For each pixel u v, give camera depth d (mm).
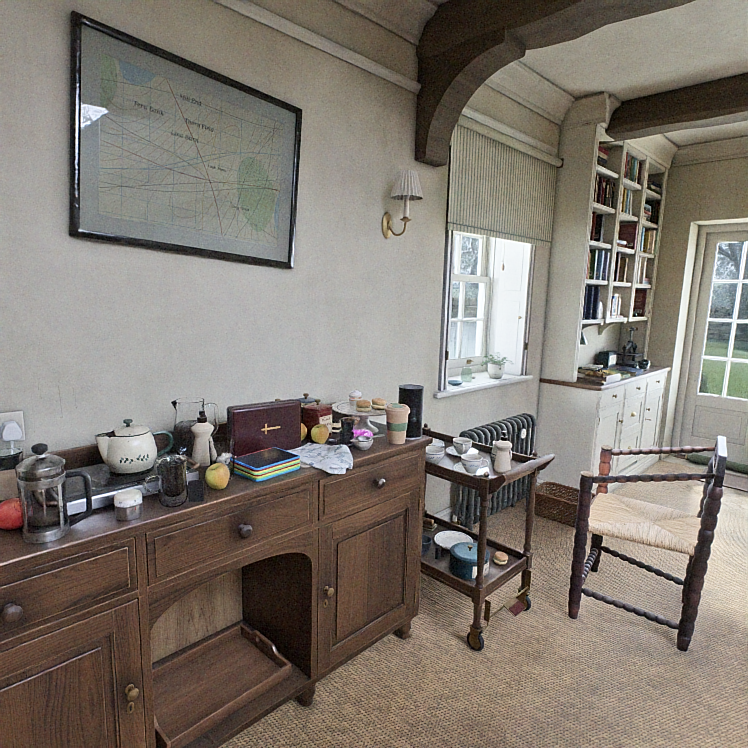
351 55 2068
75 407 1540
